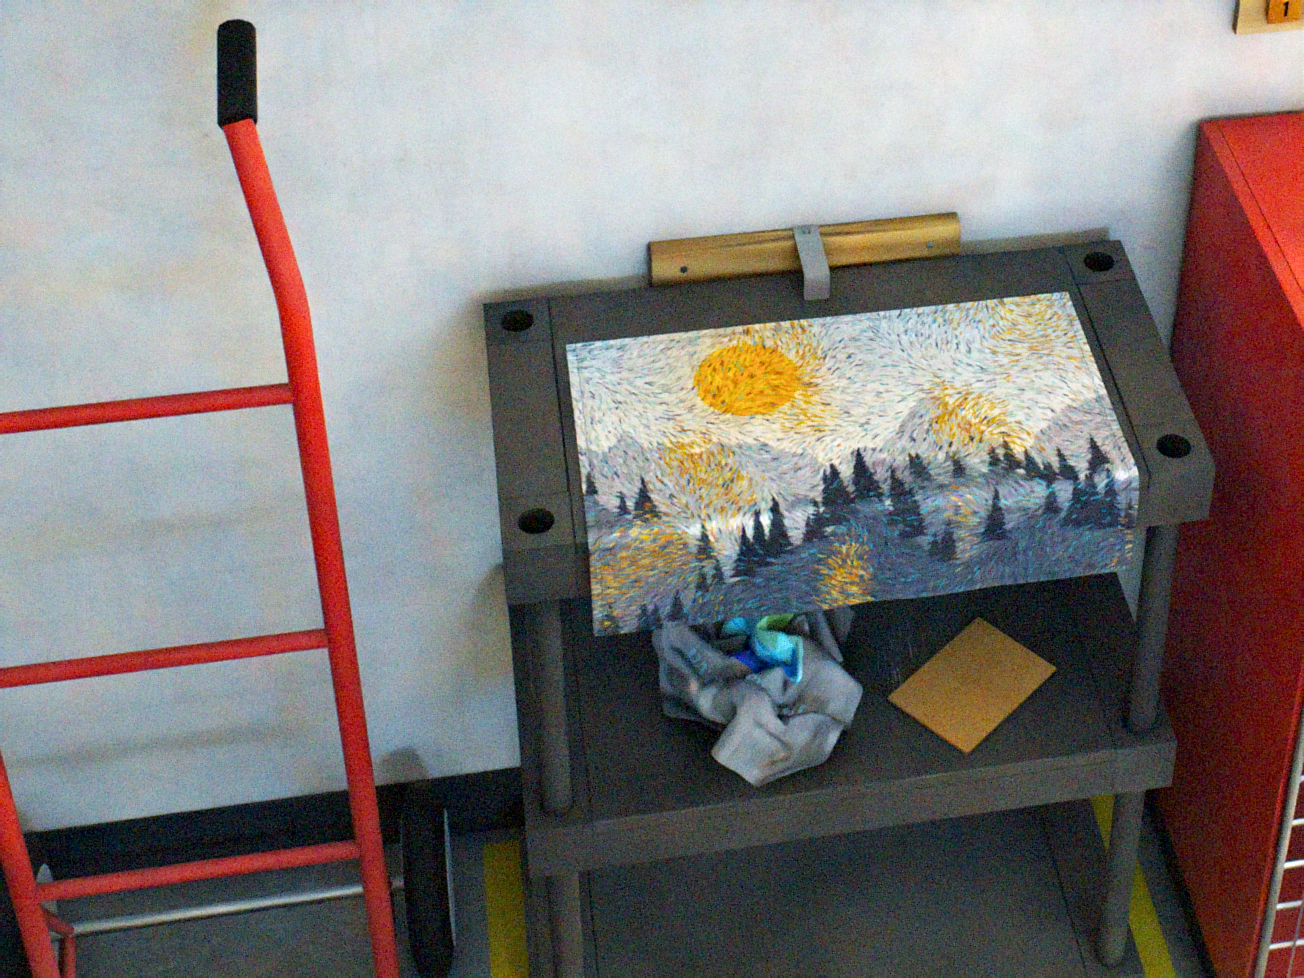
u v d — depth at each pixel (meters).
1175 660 2.612
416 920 2.471
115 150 2.151
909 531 2.102
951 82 2.292
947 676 2.394
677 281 2.331
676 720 2.344
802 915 2.589
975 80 2.297
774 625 2.372
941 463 2.132
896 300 2.313
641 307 2.292
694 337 2.258
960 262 2.364
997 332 2.279
